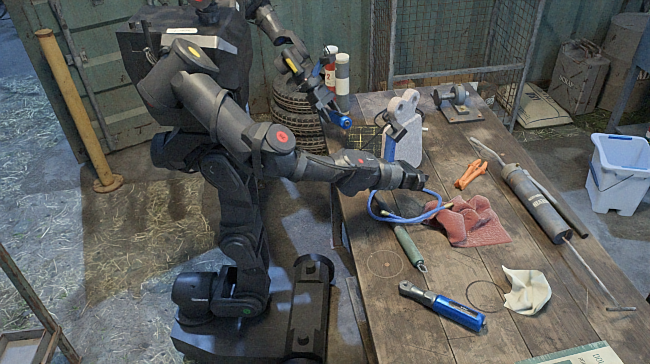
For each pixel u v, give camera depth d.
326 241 2.510
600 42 3.610
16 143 3.412
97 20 2.758
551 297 1.151
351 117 1.853
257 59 3.324
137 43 1.165
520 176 1.430
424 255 1.275
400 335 1.086
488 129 1.746
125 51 1.177
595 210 2.593
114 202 2.844
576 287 1.172
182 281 1.881
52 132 3.501
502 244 1.294
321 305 1.959
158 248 2.527
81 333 2.129
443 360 1.033
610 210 2.606
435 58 3.535
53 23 2.645
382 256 1.278
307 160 1.092
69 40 2.672
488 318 1.113
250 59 1.337
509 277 1.154
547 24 3.495
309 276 2.056
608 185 2.462
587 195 2.711
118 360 2.016
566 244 1.285
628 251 2.369
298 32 3.284
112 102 3.088
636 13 3.310
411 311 1.136
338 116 1.598
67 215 2.768
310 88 1.630
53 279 2.387
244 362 1.844
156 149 1.433
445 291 1.179
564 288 1.171
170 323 2.151
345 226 1.399
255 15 1.659
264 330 1.901
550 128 3.279
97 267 2.438
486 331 1.086
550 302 1.140
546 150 3.070
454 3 3.299
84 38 2.801
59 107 2.879
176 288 1.872
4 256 1.588
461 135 1.722
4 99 3.963
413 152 1.517
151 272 2.396
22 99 3.950
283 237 2.546
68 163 3.178
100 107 3.062
